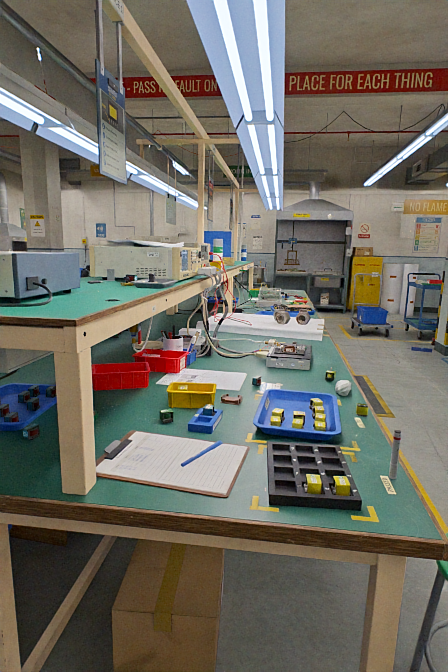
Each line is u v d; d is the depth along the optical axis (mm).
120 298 1063
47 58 3046
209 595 1217
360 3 3699
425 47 4453
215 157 3457
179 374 1618
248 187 9126
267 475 905
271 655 1294
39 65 2925
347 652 1309
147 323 2714
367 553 770
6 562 919
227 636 1354
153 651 1185
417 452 2648
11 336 767
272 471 880
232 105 1514
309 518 762
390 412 3298
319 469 893
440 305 5416
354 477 906
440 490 2226
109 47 4622
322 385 1530
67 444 796
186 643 1172
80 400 775
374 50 4546
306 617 1431
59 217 6124
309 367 1711
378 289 8675
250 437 1087
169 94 2075
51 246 5950
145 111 6747
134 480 868
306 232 9102
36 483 854
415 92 4863
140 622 1169
